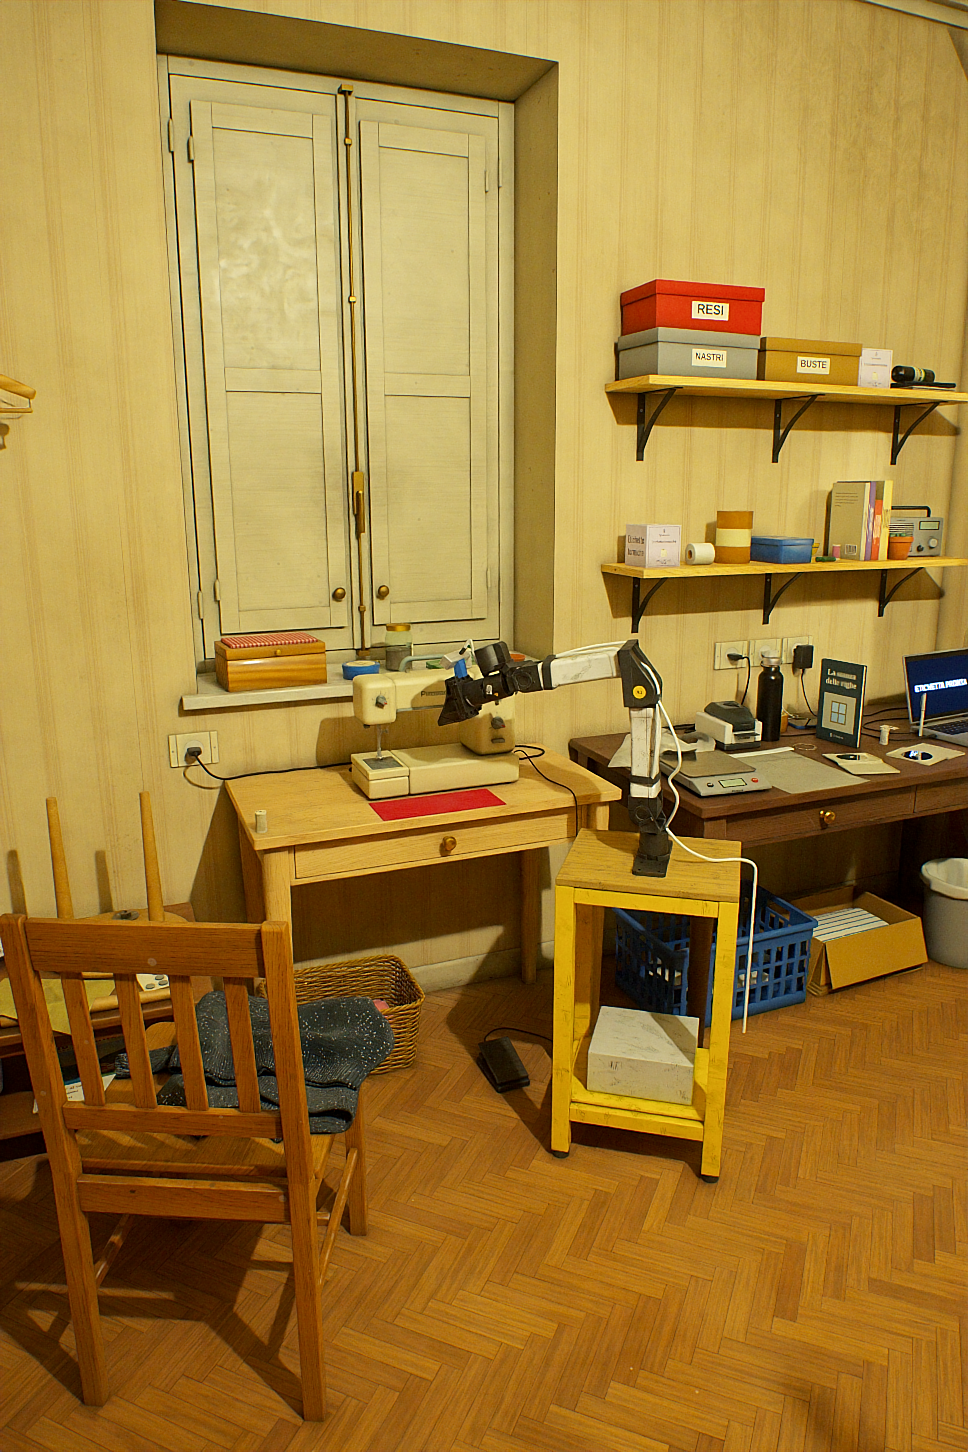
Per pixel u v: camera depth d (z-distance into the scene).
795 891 3.342
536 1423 1.510
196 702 2.382
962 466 3.157
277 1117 1.391
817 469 2.987
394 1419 1.517
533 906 2.842
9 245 2.051
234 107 2.386
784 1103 2.322
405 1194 2.027
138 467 2.252
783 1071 2.451
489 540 2.926
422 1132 2.228
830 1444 1.463
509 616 3.011
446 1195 2.025
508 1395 1.560
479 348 2.765
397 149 2.563
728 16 2.551
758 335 2.556
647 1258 1.849
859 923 2.991
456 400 2.779
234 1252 1.865
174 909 2.443
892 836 3.465
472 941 2.887
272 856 2.088
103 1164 1.473
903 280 2.956
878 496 2.884
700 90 2.569
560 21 2.387
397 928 2.782
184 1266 1.828
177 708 2.410
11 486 2.159
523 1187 2.047
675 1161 2.124
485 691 2.102
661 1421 1.510
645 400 2.711
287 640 2.495
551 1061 2.506
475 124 2.637
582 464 2.681
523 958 2.896
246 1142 1.513
